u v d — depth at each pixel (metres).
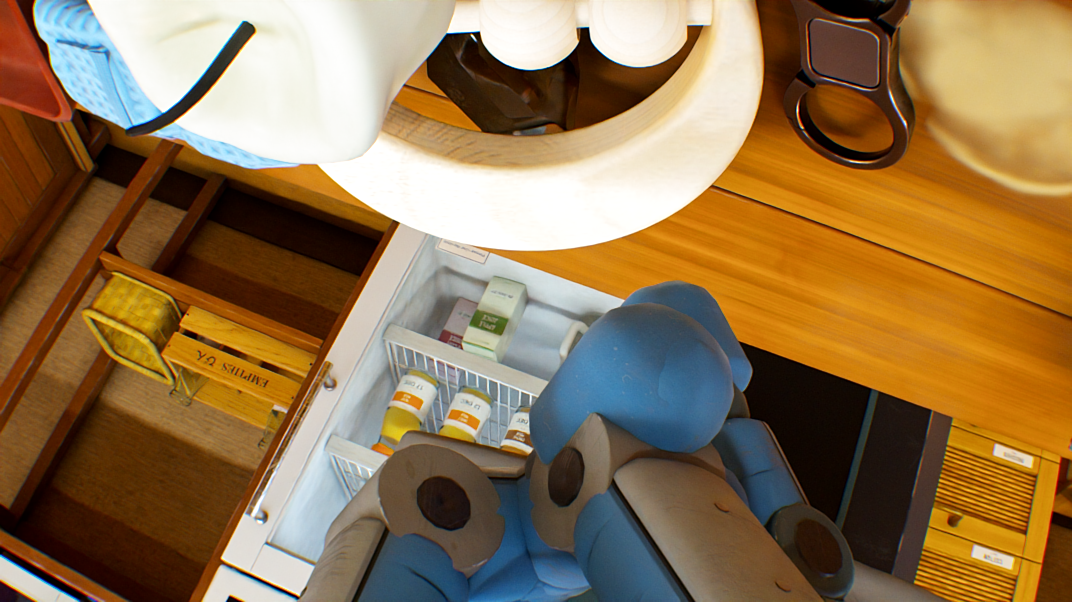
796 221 0.298
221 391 1.780
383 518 0.139
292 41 0.132
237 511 1.470
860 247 0.297
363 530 0.137
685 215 0.317
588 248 0.354
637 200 0.262
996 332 0.304
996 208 0.259
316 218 2.048
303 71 0.134
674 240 0.330
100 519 1.721
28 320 1.909
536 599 0.159
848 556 0.189
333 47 0.122
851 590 0.413
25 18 0.320
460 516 0.145
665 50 0.224
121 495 1.747
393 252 1.428
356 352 1.350
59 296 1.630
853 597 0.412
